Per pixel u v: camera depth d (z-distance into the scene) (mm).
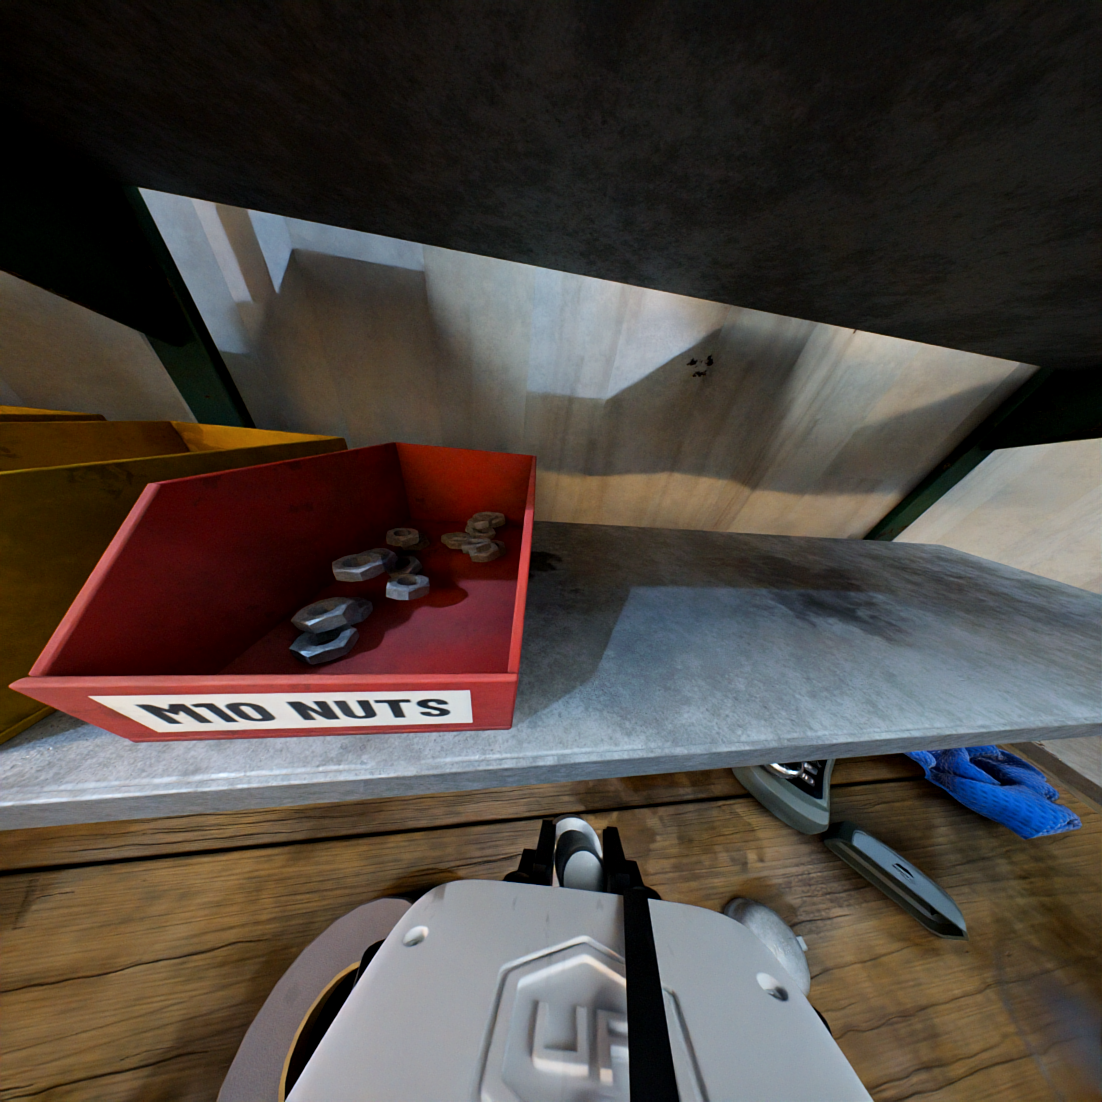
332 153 102
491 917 71
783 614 167
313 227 154
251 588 102
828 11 56
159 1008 142
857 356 247
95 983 146
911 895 204
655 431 251
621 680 111
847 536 346
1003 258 115
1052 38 56
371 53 71
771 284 153
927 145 77
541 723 92
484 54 69
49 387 192
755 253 129
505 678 69
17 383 185
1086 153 75
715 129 79
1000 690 129
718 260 137
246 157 108
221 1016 142
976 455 275
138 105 92
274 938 163
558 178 101
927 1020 161
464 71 72
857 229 109
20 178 115
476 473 214
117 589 68
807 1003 59
